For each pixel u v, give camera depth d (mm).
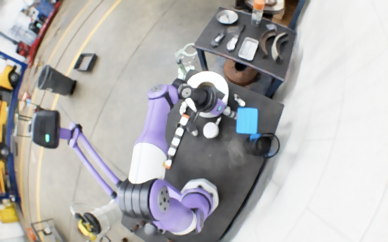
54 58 2760
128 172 1631
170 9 2087
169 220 198
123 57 2026
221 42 863
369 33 173
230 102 583
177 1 2113
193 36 1861
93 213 1034
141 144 201
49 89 1612
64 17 3531
